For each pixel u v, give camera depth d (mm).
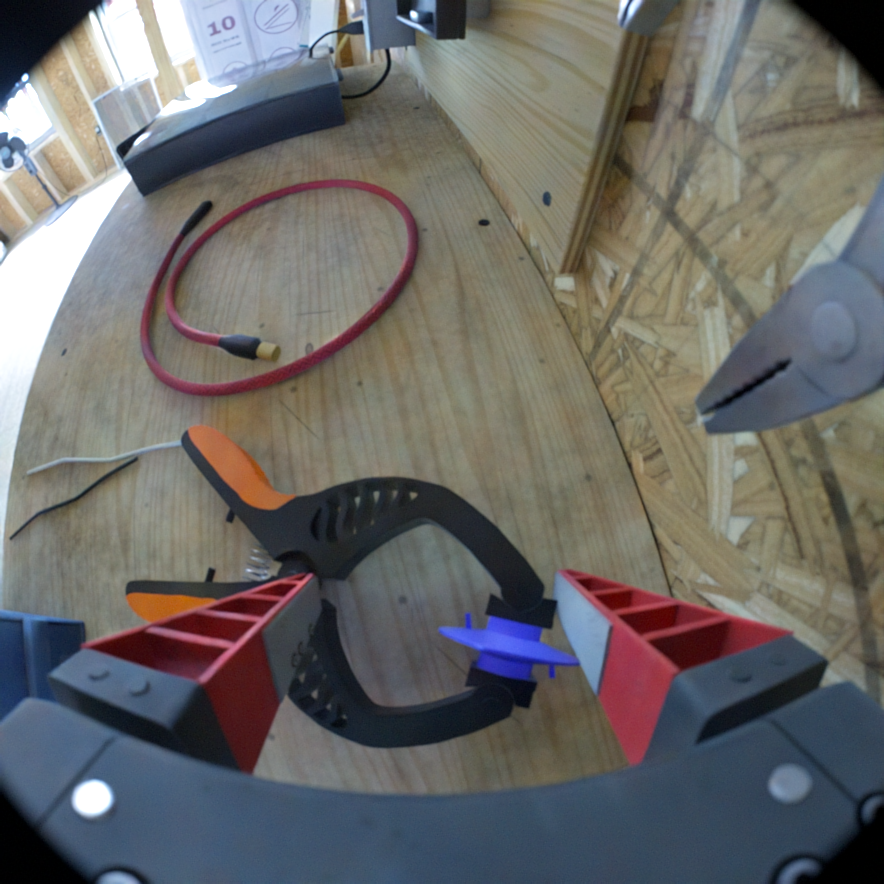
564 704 131
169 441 173
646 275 123
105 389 186
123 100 1372
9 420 990
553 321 199
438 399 181
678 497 136
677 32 53
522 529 158
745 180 65
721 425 68
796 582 77
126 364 193
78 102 1195
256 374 187
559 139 124
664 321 121
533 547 155
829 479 65
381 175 259
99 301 220
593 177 120
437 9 103
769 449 85
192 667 65
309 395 182
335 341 185
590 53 80
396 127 300
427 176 257
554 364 189
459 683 135
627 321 144
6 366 1114
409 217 224
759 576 93
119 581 144
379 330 196
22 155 1091
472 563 153
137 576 146
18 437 174
